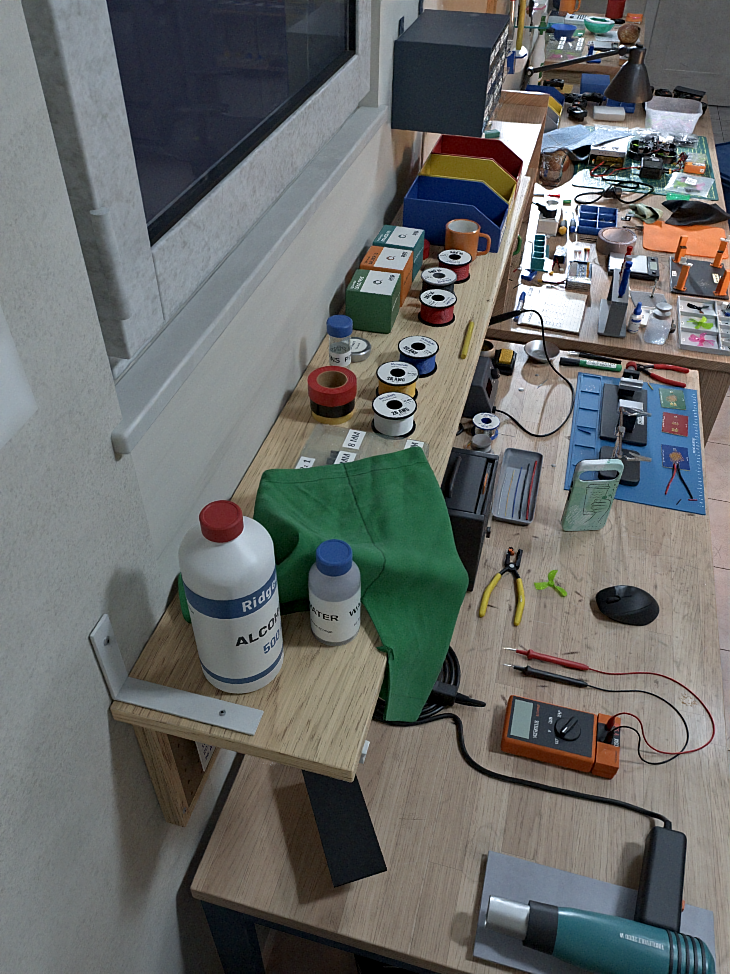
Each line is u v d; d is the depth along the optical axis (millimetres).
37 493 518
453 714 1096
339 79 984
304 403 1000
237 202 752
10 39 417
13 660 527
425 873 944
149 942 890
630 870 948
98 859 717
